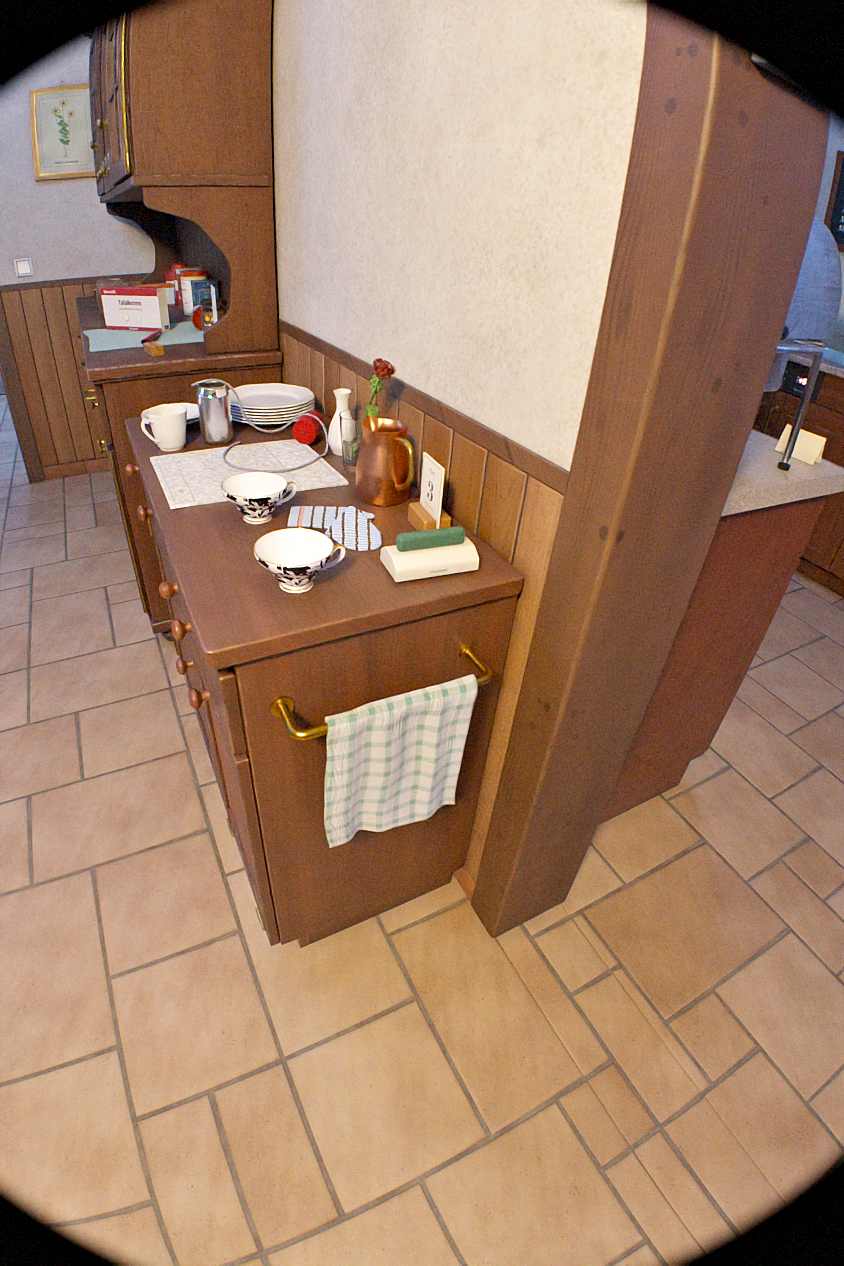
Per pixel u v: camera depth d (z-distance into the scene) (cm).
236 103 122.1
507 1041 106.5
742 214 49.5
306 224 126.2
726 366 59.6
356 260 108.9
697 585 105.7
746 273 53.7
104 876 128.9
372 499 98.2
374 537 88.1
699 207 47.2
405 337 99.6
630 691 88.7
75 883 126.8
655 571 74.2
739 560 108.0
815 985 114.4
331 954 118.8
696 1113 95.6
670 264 50.7
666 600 79.2
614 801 143.9
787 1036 106.1
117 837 137.4
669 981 116.2
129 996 108.6
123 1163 85.5
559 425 71.4
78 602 214.8
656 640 83.9
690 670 123.4
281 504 93.6
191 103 118.1
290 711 77.2
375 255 101.8
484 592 80.2
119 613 210.5
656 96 45.9
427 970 117.1
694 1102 97.4
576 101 55.1
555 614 78.9
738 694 191.7
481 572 82.7
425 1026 108.3
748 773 163.6
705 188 46.3
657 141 47.6
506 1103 97.7
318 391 141.7
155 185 124.5
